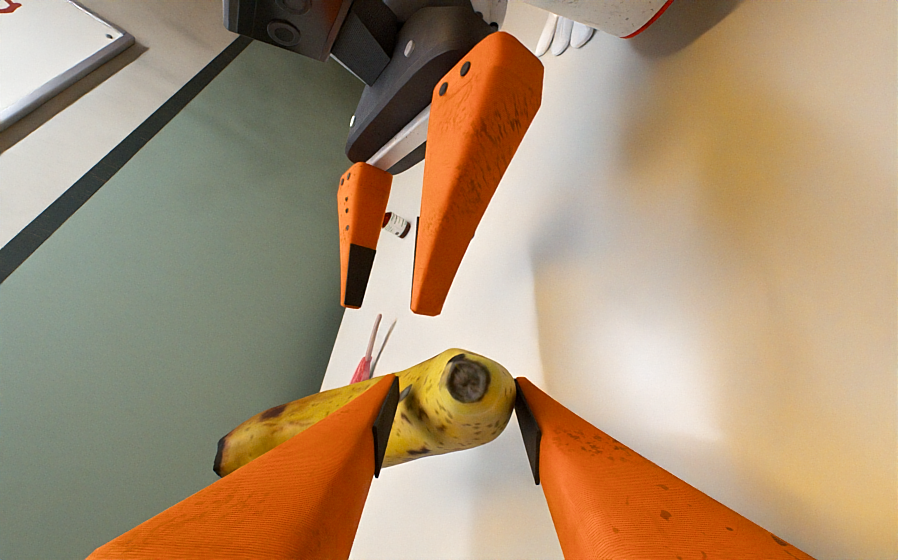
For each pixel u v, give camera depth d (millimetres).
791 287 124
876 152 121
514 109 92
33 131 460
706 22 211
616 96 249
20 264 402
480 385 71
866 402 99
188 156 580
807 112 144
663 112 207
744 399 120
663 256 167
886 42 133
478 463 204
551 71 349
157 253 496
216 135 628
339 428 79
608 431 152
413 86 122
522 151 325
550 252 233
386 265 502
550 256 231
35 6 509
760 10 184
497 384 73
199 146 599
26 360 377
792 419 109
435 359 115
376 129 153
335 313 641
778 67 162
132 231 487
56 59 500
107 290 444
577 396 172
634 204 195
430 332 316
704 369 134
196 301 503
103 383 408
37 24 502
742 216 147
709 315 140
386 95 131
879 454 93
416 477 243
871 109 127
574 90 298
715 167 166
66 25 526
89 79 529
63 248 432
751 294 132
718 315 138
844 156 128
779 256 130
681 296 152
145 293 468
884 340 101
